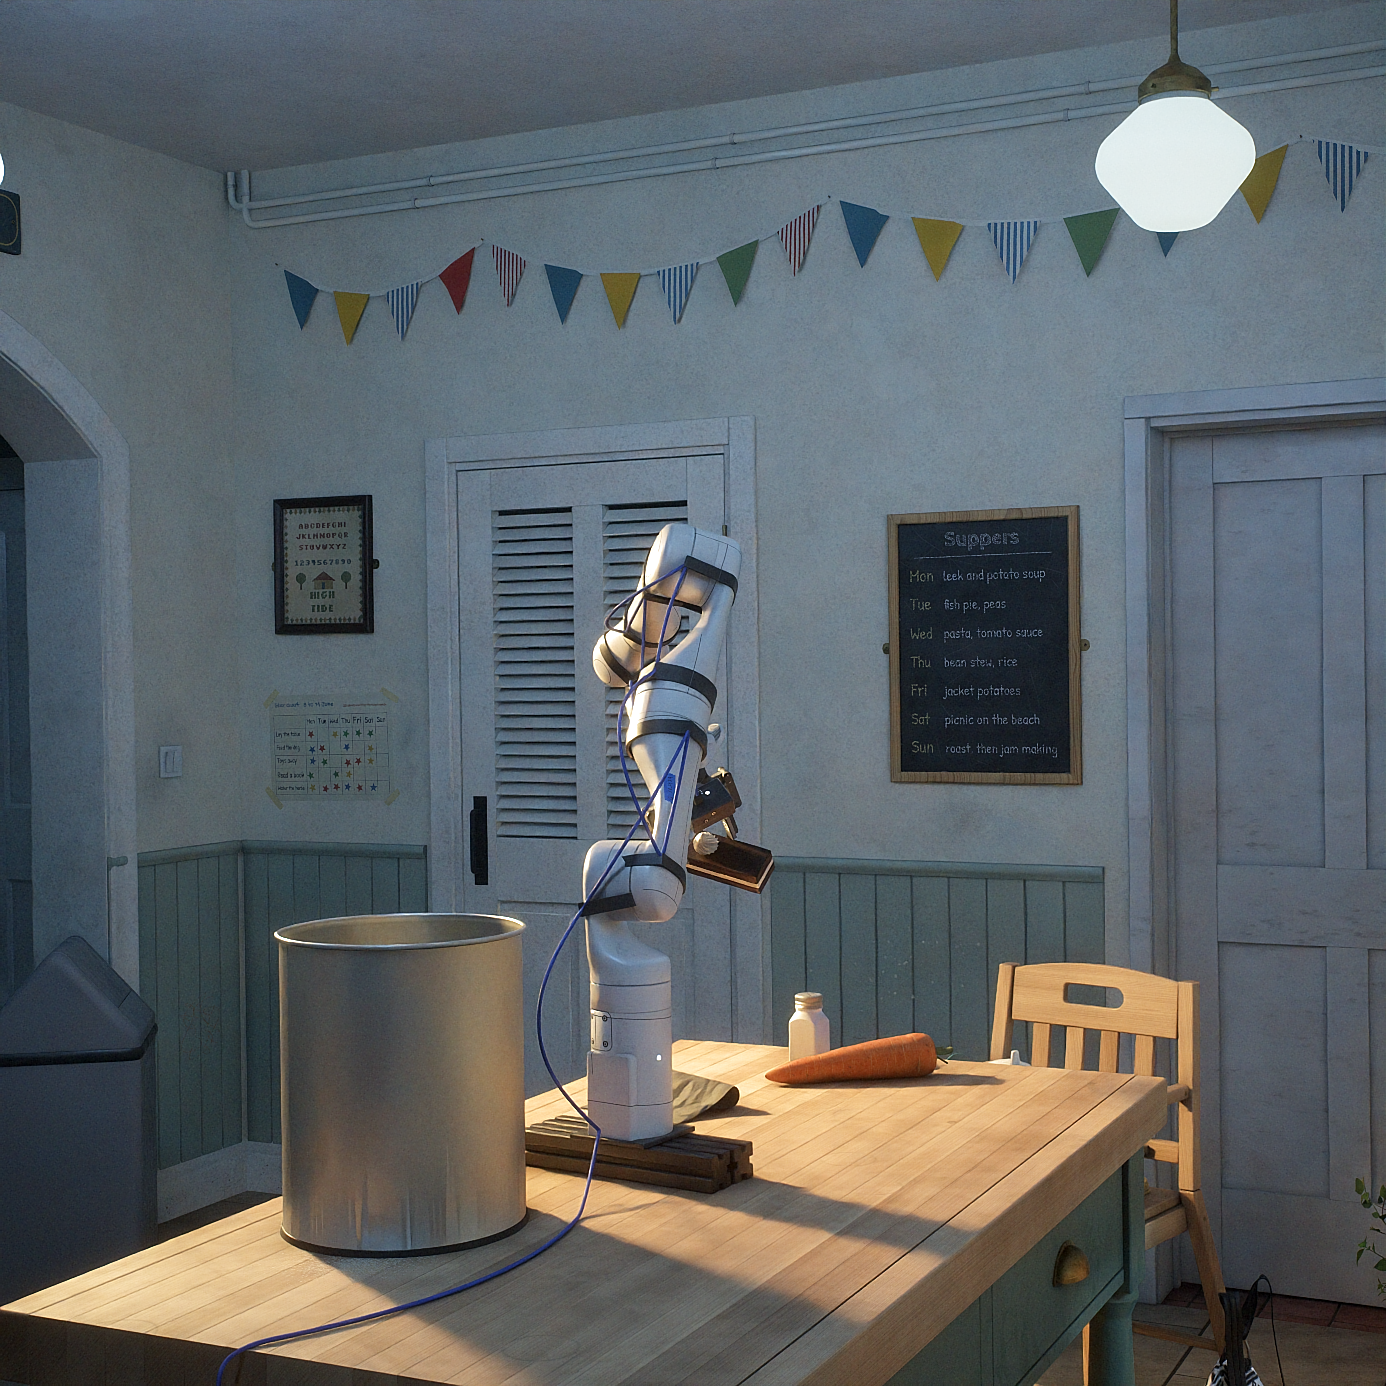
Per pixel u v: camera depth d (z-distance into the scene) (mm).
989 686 4791
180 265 5570
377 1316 1793
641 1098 2256
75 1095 4604
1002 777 4770
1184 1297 4699
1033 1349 2316
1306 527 4638
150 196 5464
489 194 5338
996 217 4767
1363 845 4585
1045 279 4718
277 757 5721
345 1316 1801
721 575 2431
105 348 5303
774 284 5020
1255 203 4490
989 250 4776
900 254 4874
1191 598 4742
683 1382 1622
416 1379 1642
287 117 5159
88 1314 1821
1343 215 4425
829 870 4975
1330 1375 4185
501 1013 2037
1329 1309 4604
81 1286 1904
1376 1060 4596
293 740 5694
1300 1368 4228
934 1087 2725
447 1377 1642
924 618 4858
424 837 5511
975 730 4808
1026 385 4743
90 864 5314
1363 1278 4606
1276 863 4683
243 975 5792
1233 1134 4740
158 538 5480
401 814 5542
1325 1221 4640
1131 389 4635
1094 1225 2559
